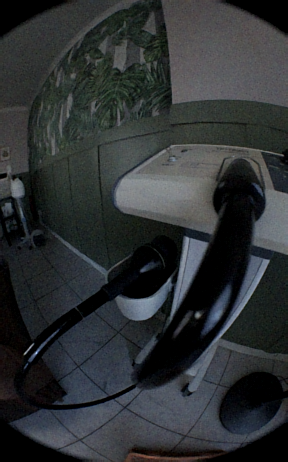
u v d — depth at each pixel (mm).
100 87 591
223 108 284
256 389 216
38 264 1249
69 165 1048
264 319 396
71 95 767
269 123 222
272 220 86
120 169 727
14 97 1034
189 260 272
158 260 316
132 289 354
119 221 868
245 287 211
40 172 1655
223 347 549
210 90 282
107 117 651
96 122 712
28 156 2053
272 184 101
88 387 356
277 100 170
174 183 142
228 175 92
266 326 392
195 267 268
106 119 660
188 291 61
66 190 1210
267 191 96
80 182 1010
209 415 189
